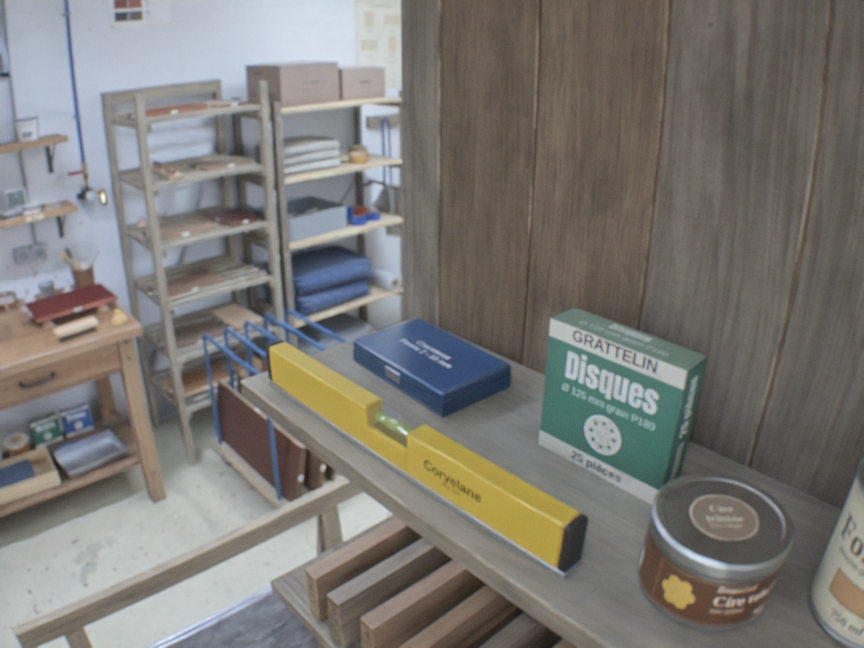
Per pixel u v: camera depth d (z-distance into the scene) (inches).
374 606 30.76
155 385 127.78
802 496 20.99
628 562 18.89
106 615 42.77
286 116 133.96
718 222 21.64
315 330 143.98
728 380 22.83
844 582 14.90
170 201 123.11
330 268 134.04
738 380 22.51
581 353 22.04
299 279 129.45
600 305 26.53
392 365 28.59
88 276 109.92
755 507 17.11
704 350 23.33
